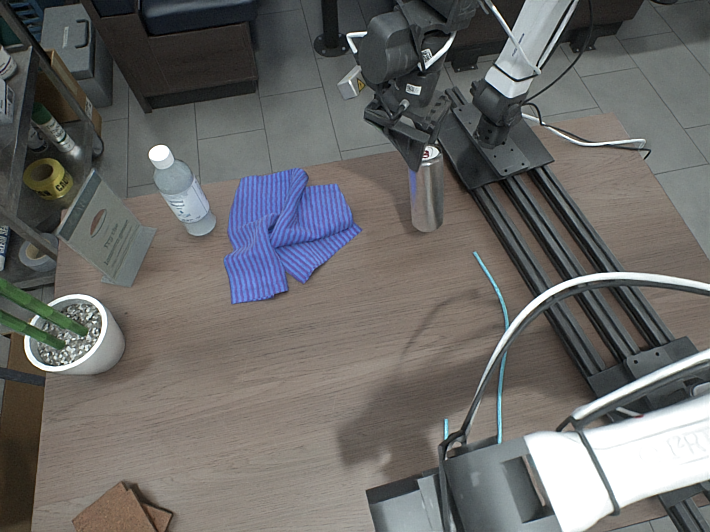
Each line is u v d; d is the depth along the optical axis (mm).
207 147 1963
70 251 862
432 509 358
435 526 353
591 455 301
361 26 2321
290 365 757
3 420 1054
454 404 725
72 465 690
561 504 298
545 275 794
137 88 1934
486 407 722
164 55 1827
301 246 846
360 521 652
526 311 423
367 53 541
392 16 519
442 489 347
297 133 1994
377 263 843
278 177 926
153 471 685
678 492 632
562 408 720
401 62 533
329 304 806
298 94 2103
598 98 2069
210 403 730
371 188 921
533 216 850
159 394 738
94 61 1979
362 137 1979
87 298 709
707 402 300
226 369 755
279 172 927
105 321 691
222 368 756
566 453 308
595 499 294
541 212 854
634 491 292
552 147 965
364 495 667
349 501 664
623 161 945
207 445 701
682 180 1852
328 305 805
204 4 1693
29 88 1428
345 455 692
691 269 829
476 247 856
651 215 884
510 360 756
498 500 307
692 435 293
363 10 2380
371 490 395
